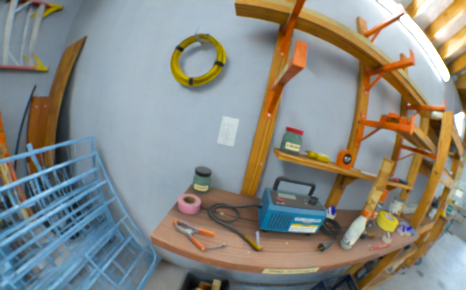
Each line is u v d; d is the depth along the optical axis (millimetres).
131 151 660
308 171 619
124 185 717
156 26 504
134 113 614
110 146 668
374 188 334
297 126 582
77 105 630
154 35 518
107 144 668
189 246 289
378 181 325
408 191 524
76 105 631
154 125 621
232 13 483
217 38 520
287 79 334
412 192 599
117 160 683
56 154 805
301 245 356
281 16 356
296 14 298
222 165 638
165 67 559
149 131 628
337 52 487
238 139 610
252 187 609
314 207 392
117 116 624
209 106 589
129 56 546
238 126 599
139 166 674
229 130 600
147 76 571
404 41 352
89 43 506
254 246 330
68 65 475
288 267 271
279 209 380
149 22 495
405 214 515
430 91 389
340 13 416
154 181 684
